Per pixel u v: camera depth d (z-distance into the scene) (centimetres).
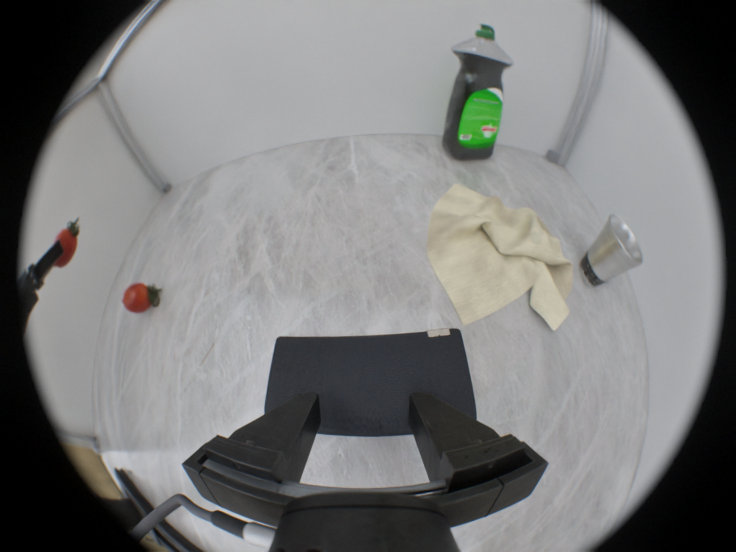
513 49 16.1
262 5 10.0
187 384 17.4
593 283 18.0
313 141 42.3
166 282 26.0
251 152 43.7
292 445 6.9
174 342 20.3
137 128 23.0
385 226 26.3
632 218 15.6
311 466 13.5
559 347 16.3
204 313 22.3
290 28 17.0
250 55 20.4
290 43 20.2
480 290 20.5
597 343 15.0
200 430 14.4
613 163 17.2
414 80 28.4
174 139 33.1
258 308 22.1
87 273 18.2
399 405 14.7
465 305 20.2
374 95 32.3
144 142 28.8
